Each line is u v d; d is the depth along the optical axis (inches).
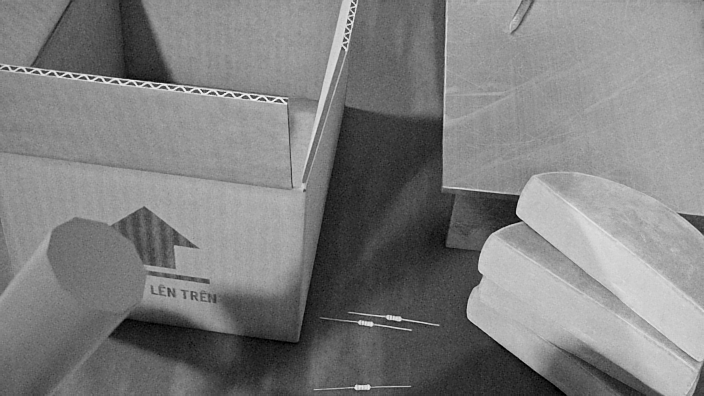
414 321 25.46
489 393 24.14
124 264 11.30
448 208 28.58
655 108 28.80
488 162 26.53
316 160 22.63
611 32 31.42
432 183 29.27
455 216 26.64
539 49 30.41
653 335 21.24
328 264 26.71
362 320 25.30
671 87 29.60
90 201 22.04
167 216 22.09
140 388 23.45
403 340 25.10
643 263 21.28
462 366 24.66
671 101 29.10
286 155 19.82
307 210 22.00
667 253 21.80
